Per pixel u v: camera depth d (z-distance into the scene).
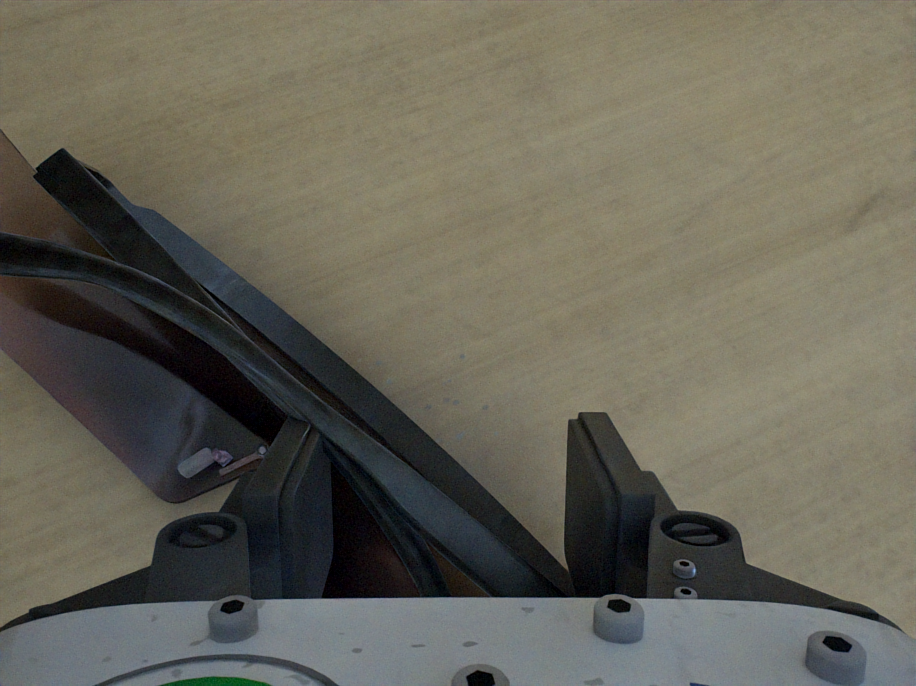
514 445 0.185
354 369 0.183
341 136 0.212
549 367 0.192
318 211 0.204
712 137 0.219
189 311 0.138
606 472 0.126
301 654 0.070
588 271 0.202
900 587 0.178
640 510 0.116
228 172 0.207
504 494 0.180
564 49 0.227
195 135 0.210
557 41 0.228
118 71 0.216
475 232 0.204
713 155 0.217
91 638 0.075
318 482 0.141
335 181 0.207
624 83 0.224
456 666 0.068
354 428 0.134
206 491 0.175
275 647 0.071
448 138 0.214
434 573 0.144
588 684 0.065
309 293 0.196
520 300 0.198
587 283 0.201
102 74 0.215
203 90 0.215
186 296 0.140
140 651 0.072
